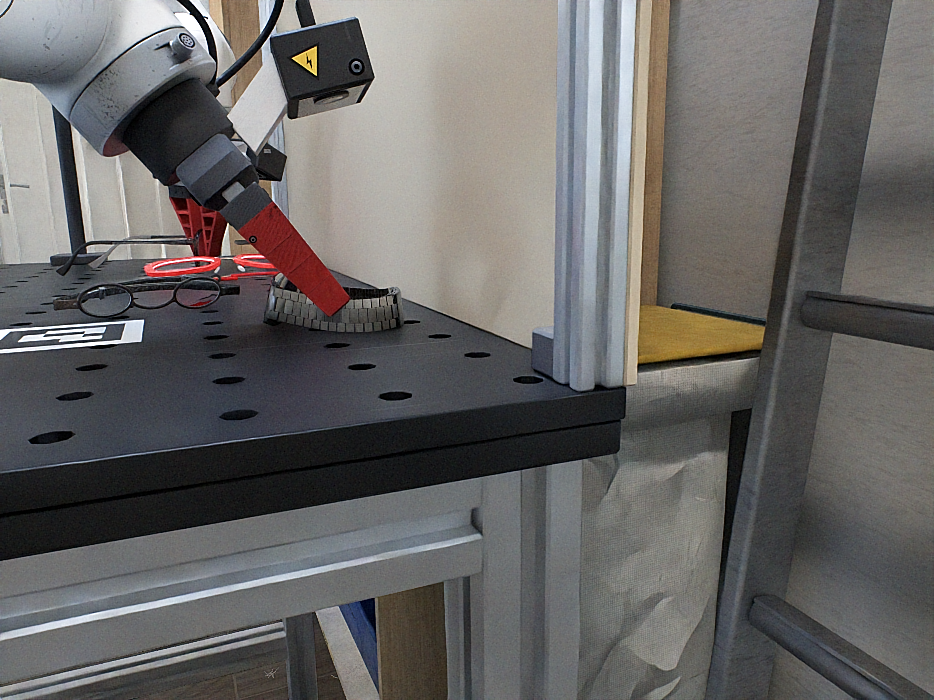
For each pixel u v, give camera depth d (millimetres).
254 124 362
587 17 223
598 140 232
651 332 708
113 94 322
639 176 241
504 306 347
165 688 1040
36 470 185
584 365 247
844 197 550
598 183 235
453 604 298
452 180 397
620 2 226
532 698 293
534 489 273
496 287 354
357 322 375
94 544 196
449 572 254
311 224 842
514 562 264
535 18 292
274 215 330
